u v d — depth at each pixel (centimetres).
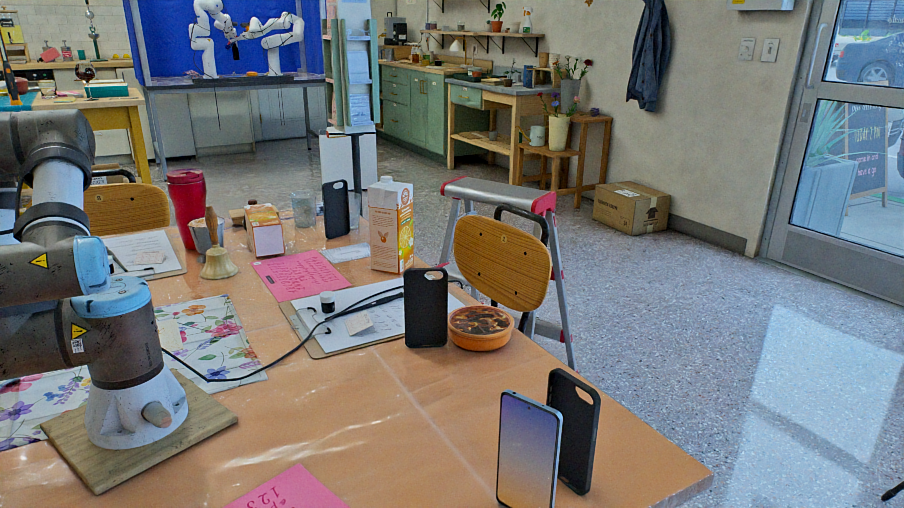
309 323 113.0
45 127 71.3
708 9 347.1
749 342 259.6
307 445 81.8
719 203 364.0
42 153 68.8
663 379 232.6
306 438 83.2
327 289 128.0
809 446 196.8
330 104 318.5
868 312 287.1
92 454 78.0
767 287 312.8
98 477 74.1
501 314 111.3
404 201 131.7
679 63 370.8
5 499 72.3
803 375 235.9
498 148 480.6
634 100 407.3
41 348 72.1
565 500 72.9
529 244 152.5
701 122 364.8
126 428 79.2
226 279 132.8
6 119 70.3
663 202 386.7
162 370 82.1
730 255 354.6
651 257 350.7
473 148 564.3
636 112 407.7
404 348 105.9
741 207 351.6
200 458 79.3
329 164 467.5
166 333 109.6
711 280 320.6
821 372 238.0
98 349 74.9
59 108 315.5
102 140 537.5
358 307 117.4
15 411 88.1
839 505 173.0
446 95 531.7
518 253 156.6
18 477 75.8
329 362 101.4
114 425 78.9
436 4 610.3
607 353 250.2
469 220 169.9
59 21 538.0
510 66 521.2
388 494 73.6
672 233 390.0
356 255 146.3
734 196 354.3
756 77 329.3
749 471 185.7
